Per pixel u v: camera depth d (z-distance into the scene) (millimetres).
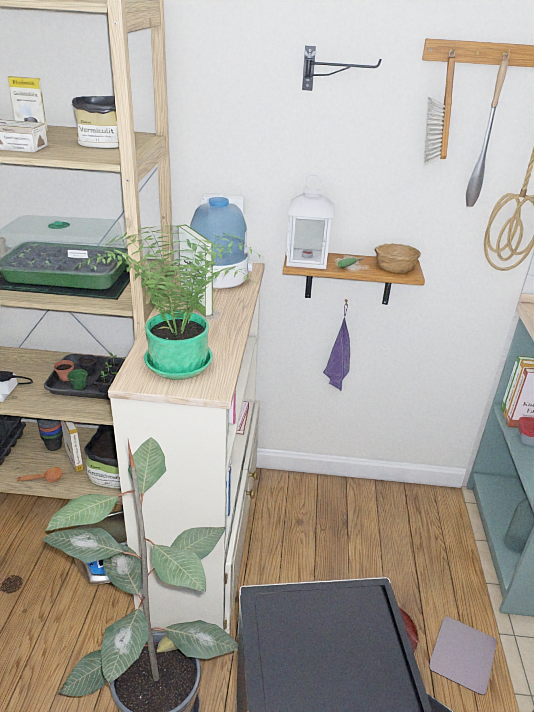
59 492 2235
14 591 2026
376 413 2409
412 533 2333
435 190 1915
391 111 1801
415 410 2384
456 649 1926
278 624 1161
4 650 1852
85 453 2423
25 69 1831
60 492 2235
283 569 2159
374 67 1713
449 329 2177
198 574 1184
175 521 1607
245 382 1926
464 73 1729
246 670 1080
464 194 1913
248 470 2060
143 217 2053
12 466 2339
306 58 1709
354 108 1806
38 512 2329
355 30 1696
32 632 1907
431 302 2126
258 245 2069
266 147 1891
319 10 1678
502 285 2067
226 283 1837
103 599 2020
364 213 1976
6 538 2215
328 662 1101
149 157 1696
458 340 2197
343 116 1821
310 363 2309
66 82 1841
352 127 1836
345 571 2166
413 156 1865
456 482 2548
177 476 1517
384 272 1936
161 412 1410
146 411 1412
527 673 1873
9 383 2033
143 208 2035
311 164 1906
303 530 2319
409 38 1695
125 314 1779
